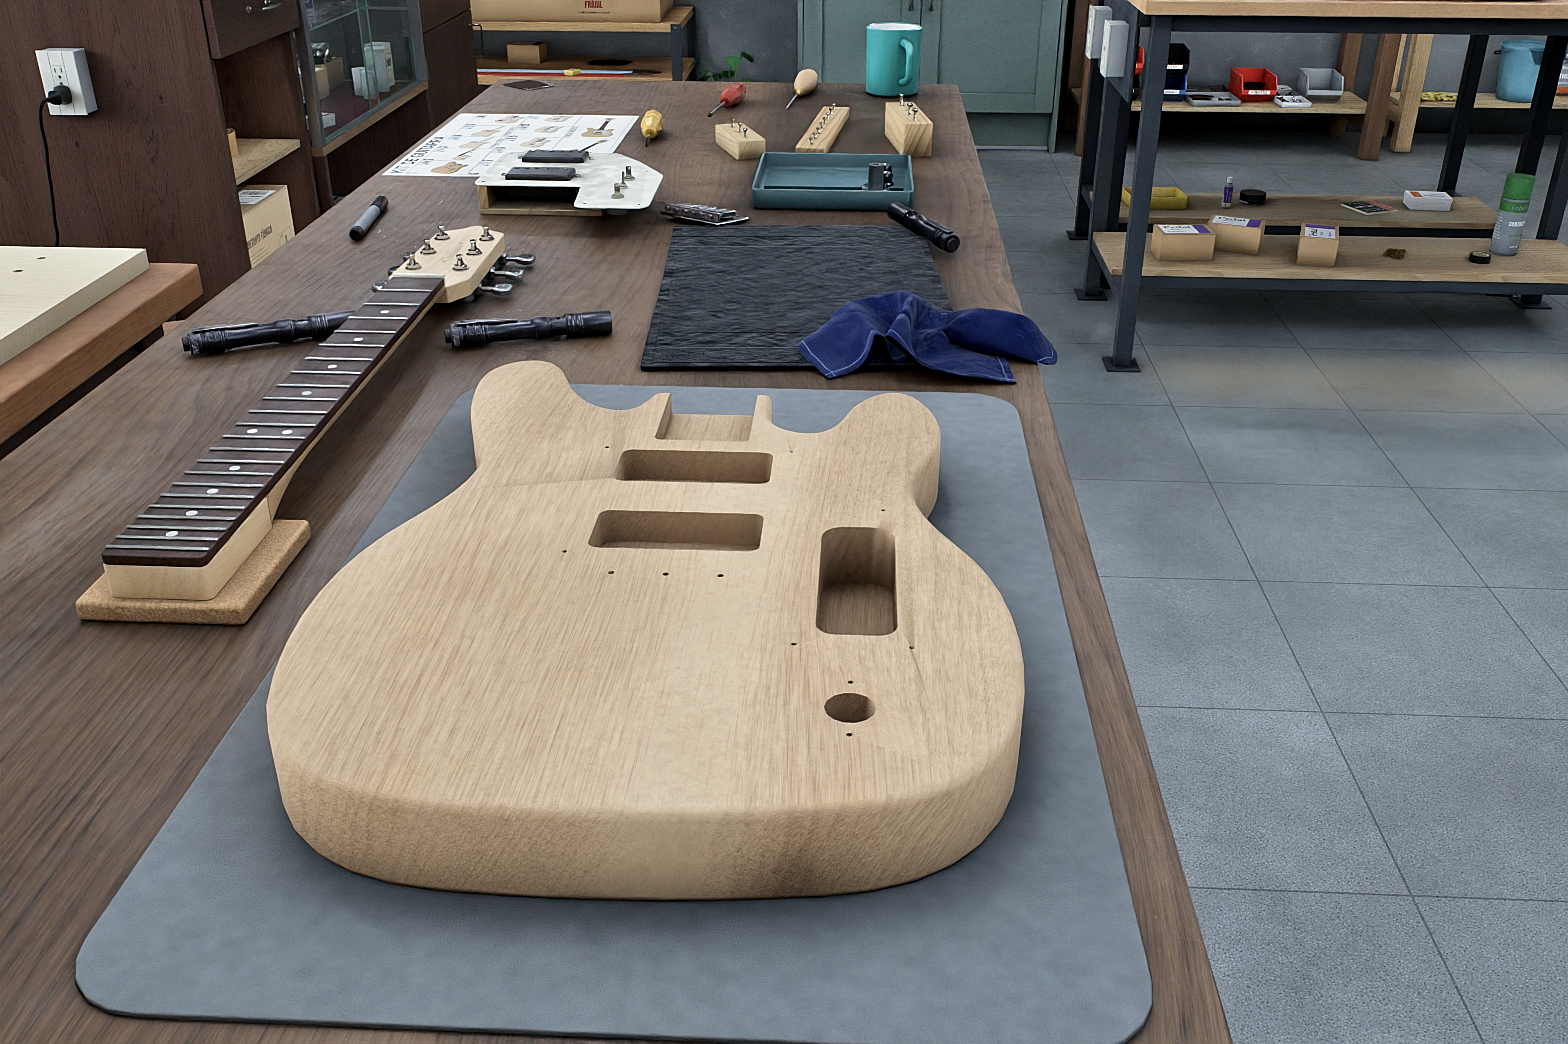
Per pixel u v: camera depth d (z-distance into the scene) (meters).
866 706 0.596
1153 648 2.284
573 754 0.557
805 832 0.532
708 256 1.306
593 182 1.438
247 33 2.751
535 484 0.774
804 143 1.692
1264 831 1.882
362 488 0.878
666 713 0.582
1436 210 3.984
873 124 1.848
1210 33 5.634
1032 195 4.861
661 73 5.437
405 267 1.192
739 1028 0.491
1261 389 3.281
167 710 0.665
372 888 0.553
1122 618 2.367
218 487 0.793
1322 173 5.155
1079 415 3.140
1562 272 3.471
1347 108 5.321
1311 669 2.231
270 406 0.898
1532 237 4.416
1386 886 1.788
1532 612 2.388
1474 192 4.915
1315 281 3.481
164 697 0.675
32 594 0.761
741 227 1.393
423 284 1.125
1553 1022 1.590
